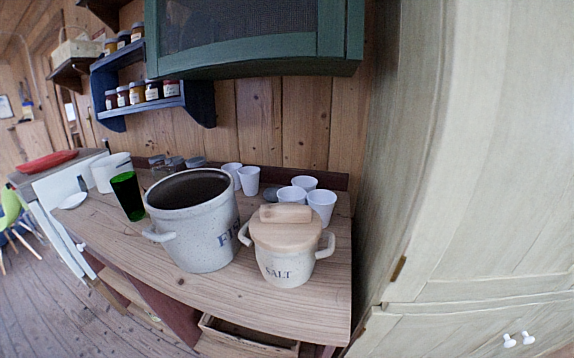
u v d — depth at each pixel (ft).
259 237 0.972
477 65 0.388
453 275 0.753
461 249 0.682
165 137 2.628
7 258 2.731
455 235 0.661
